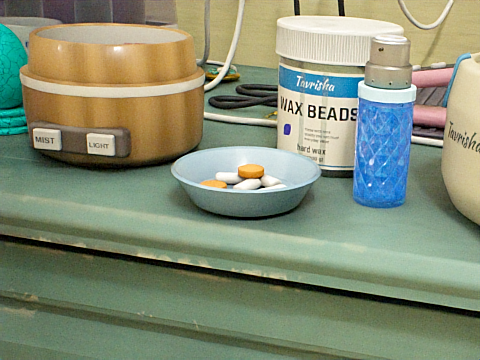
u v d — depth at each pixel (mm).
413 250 368
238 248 378
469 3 767
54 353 453
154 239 387
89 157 442
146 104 441
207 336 432
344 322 401
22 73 448
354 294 398
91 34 507
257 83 733
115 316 437
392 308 392
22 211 401
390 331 396
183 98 460
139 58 436
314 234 379
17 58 500
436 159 523
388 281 367
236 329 417
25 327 456
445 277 359
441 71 569
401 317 392
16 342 457
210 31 838
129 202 404
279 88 473
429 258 362
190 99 466
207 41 764
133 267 419
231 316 415
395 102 400
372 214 412
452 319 386
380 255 366
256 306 409
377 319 396
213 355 433
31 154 472
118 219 391
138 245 394
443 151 420
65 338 451
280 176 439
